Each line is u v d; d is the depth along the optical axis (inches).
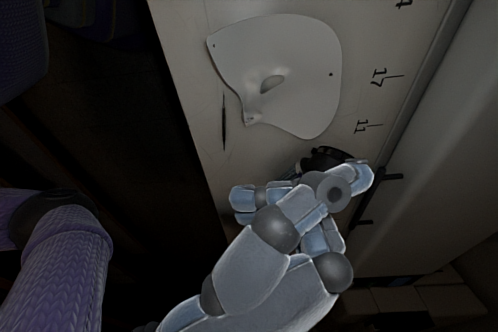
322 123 10.36
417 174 10.86
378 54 9.30
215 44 7.64
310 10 8.14
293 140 12.68
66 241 7.13
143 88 44.88
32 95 45.54
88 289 5.81
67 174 52.96
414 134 10.77
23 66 13.23
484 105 7.71
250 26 7.98
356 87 10.37
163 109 48.50
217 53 7.94
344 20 8.38
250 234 3.17
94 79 43.34
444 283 33.67
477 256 32.45
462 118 8.31
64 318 4.66
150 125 51.54
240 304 2.83
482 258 31.72
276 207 3.31
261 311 2.84
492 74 7.12
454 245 16.16
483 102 7.65
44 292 5.07
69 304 5.05
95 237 8.05
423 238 15.24
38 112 48.52
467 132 8.53
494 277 30.25
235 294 2.85
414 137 10.78
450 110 8.70
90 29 22.85
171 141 55.14
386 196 13.59
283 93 10.47
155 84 44.31
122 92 45.44
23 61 13.11
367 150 13.31
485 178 10.58
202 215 80.61
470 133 8.56
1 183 38.46
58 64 41.10
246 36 8.27
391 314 31.17
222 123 11.54
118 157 58.90
